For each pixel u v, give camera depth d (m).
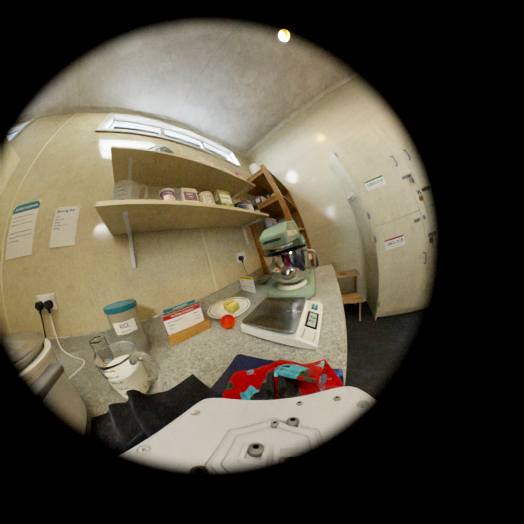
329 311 0.187
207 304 0.549
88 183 0.347
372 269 0.402
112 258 0.379
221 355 0.209
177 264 0.547
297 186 1.180
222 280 0.676
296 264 0.346
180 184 0.629
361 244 0.599
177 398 0.090
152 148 0.386
